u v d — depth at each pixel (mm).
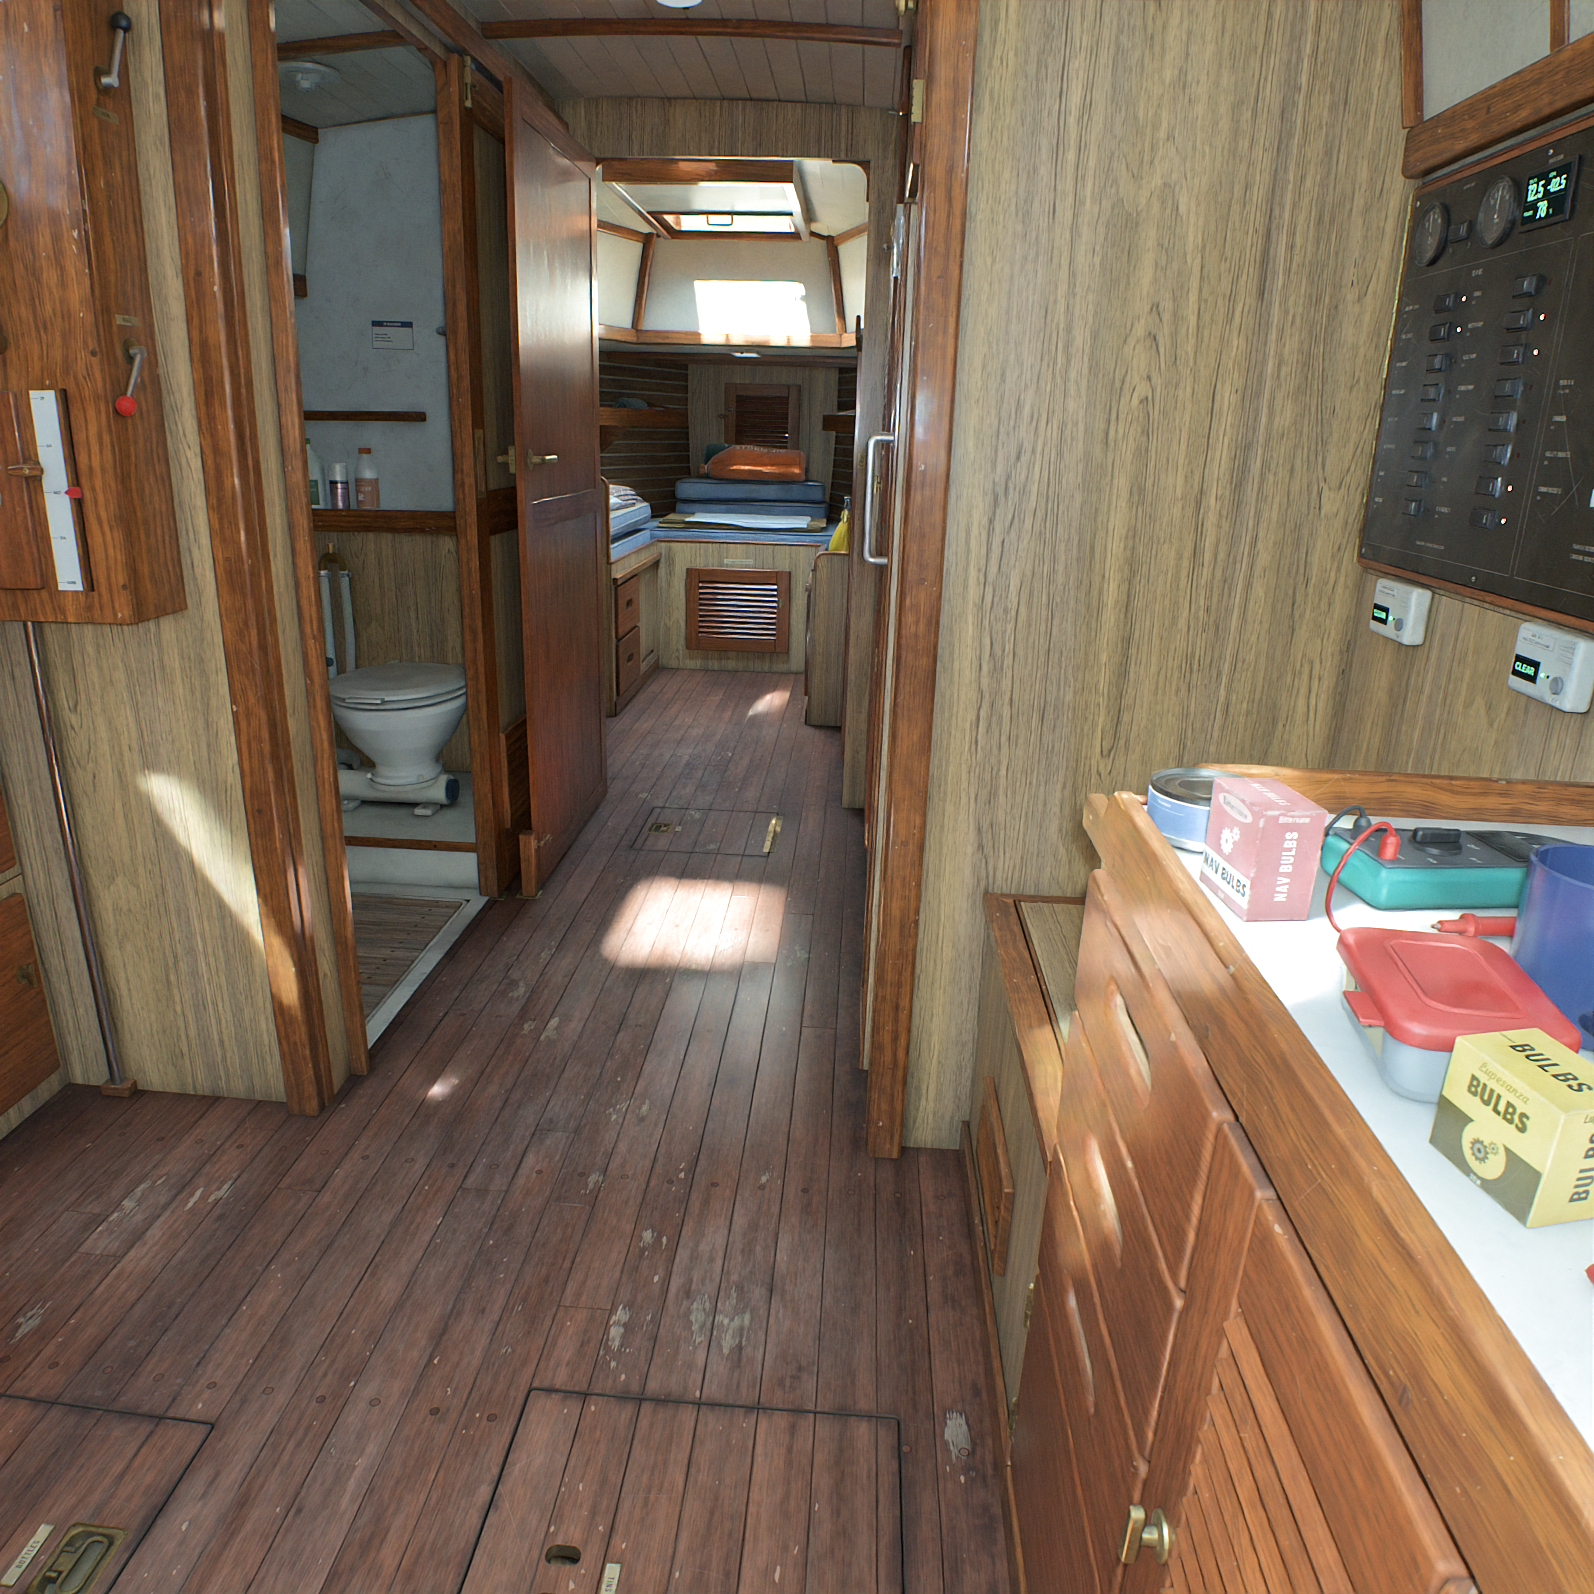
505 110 2204
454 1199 1648
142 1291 1438
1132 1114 738
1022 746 1583
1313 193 1332
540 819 2716
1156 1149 677
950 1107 1780
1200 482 1452
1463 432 1184
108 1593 1049
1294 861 688
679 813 3330
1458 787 896
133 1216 1576
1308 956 655
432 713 2749
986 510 1483
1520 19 1069
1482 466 1144
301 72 2504
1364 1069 536
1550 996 559
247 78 1443
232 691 1599
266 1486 1174
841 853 3056
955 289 1366
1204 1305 571
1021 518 1483
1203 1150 594
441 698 2761
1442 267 1233
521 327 2358
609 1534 1144
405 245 2985
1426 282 1270
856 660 3276
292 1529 1127
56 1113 1802
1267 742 1557
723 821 3274
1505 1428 303
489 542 2483
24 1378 1288
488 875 2658
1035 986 1375
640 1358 1374
